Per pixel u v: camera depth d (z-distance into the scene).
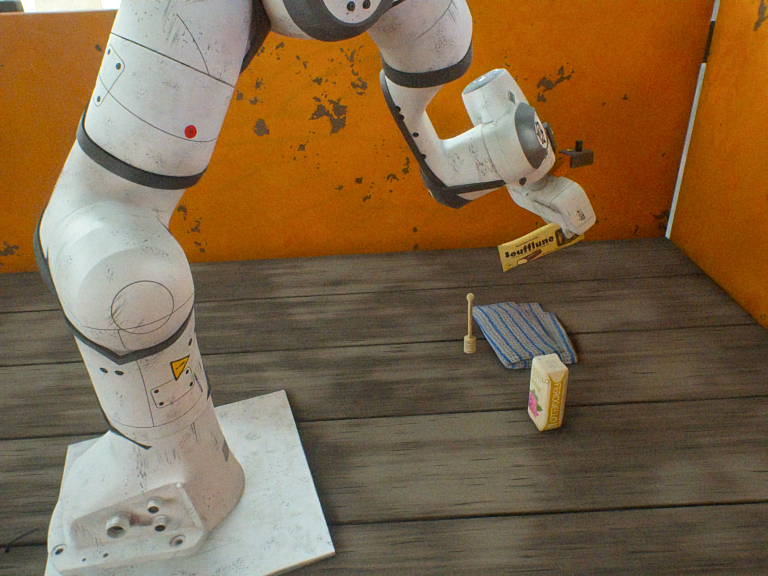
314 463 0.782
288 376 0.949
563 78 1.161
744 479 0.729
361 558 0.655
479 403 0.871
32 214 1.264
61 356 1.028
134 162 0.521
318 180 1.247
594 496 0.716
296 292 1.189
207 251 1.321
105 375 0.573
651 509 0.696
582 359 0.953
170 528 0.671
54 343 1.065
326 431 0.834
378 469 0.768
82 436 0.849
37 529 0.686
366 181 1.252
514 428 0.823
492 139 0.810
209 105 0.521
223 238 1.306
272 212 1.280
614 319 1.051
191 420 0.640
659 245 1.300
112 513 0.642
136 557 0.651
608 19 1.111
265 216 1.284
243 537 0.676
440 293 1.159
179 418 0.626
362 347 1.010
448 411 0.861
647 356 0.953
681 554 0.643
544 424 0.805
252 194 1.258
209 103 0.520
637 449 0.779
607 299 1.112
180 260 0.505
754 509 0.690
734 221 1.085
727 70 1.083
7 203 1.250
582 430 0.814
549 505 0.707
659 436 0.798
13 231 1.282
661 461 0.759
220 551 0.661
